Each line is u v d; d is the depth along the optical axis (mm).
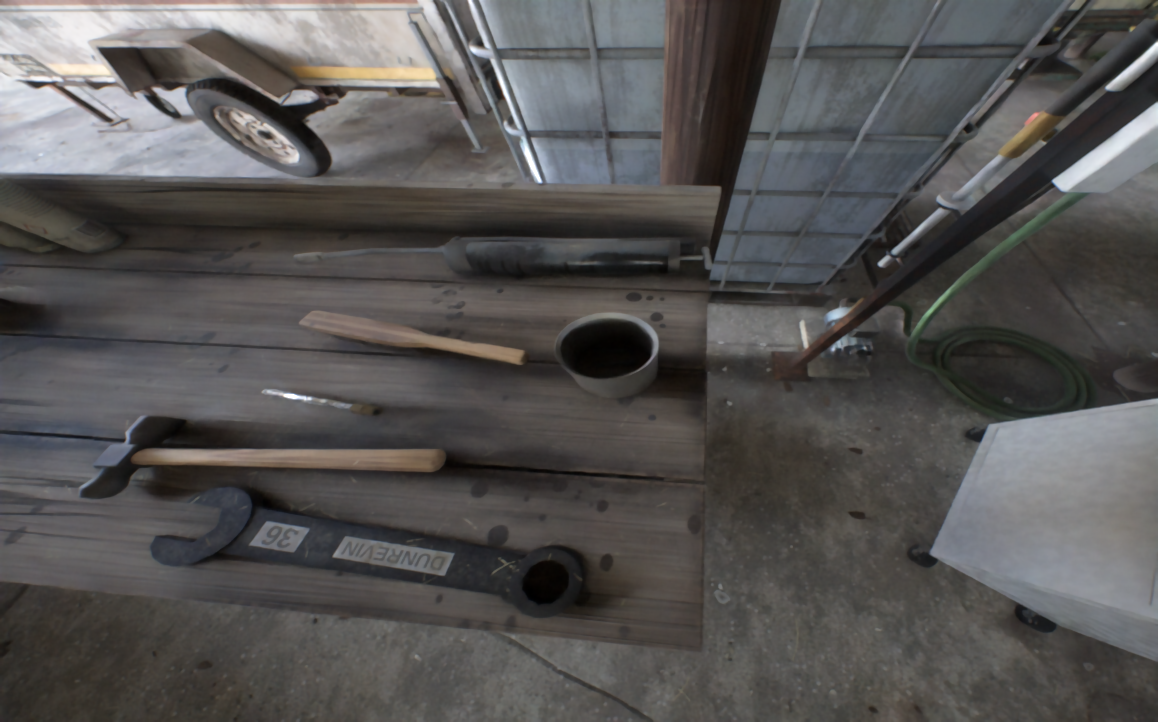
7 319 437
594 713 796
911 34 592
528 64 676
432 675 839
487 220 485
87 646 886
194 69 1711
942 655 839
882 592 912
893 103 699
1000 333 1350
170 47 1467
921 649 846
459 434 336
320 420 348
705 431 333
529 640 872
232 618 912
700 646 243
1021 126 2355
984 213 532
